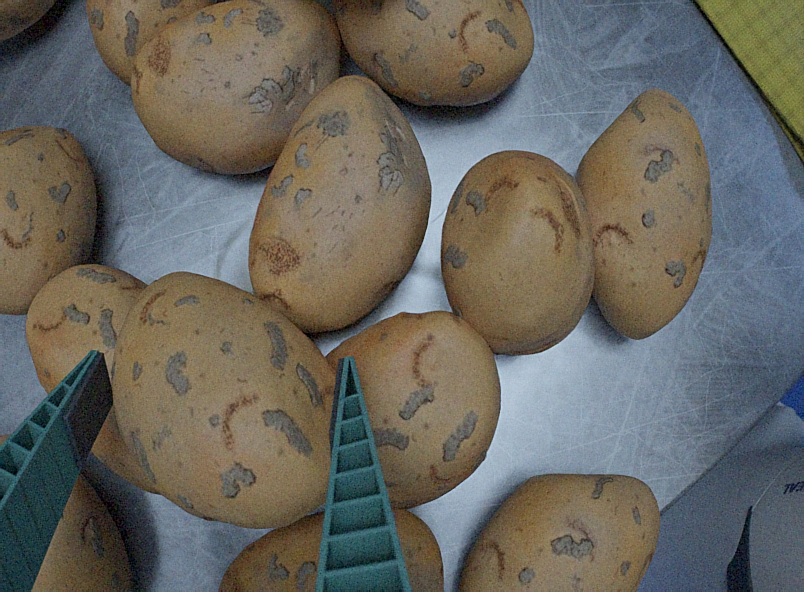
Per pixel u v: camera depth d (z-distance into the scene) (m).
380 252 0.248
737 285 0.294
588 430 0.288
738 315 0.293
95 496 0.253
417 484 0.230
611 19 0.311
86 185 0.273
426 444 0.223
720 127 0.304
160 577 0.283
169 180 0.305
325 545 0.140
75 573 0.227
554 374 0.291
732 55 0.308
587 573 0.218
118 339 0.212
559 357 0.292
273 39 0.253
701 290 0.294
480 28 0.255
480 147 0.304
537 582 0.219
